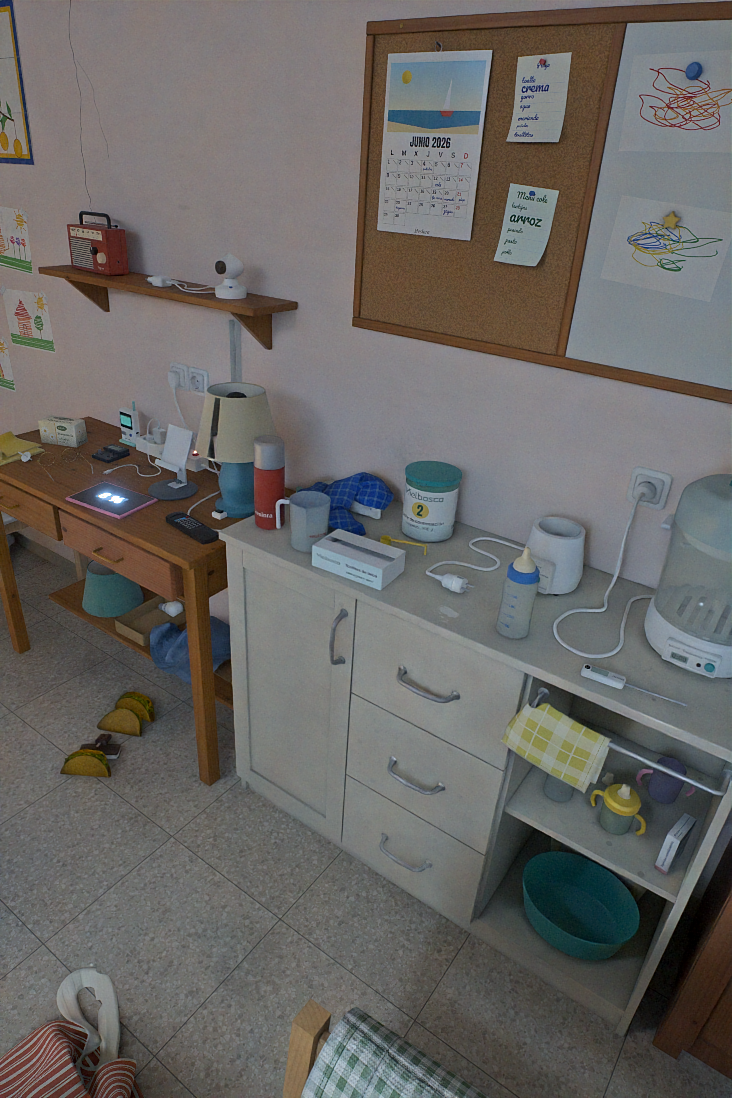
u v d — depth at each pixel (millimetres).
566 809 1486
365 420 1828
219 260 1781
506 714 1350
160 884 1794
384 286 1635
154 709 2369
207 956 1635
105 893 1761
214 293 1858
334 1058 680
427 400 1695
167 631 2383
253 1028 1501
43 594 2946
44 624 2759
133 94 1880
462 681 1386
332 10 1472
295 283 1797
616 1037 1522
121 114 1932
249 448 1763
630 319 1345
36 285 2465
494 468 1656
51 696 2395
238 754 1994
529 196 1368
